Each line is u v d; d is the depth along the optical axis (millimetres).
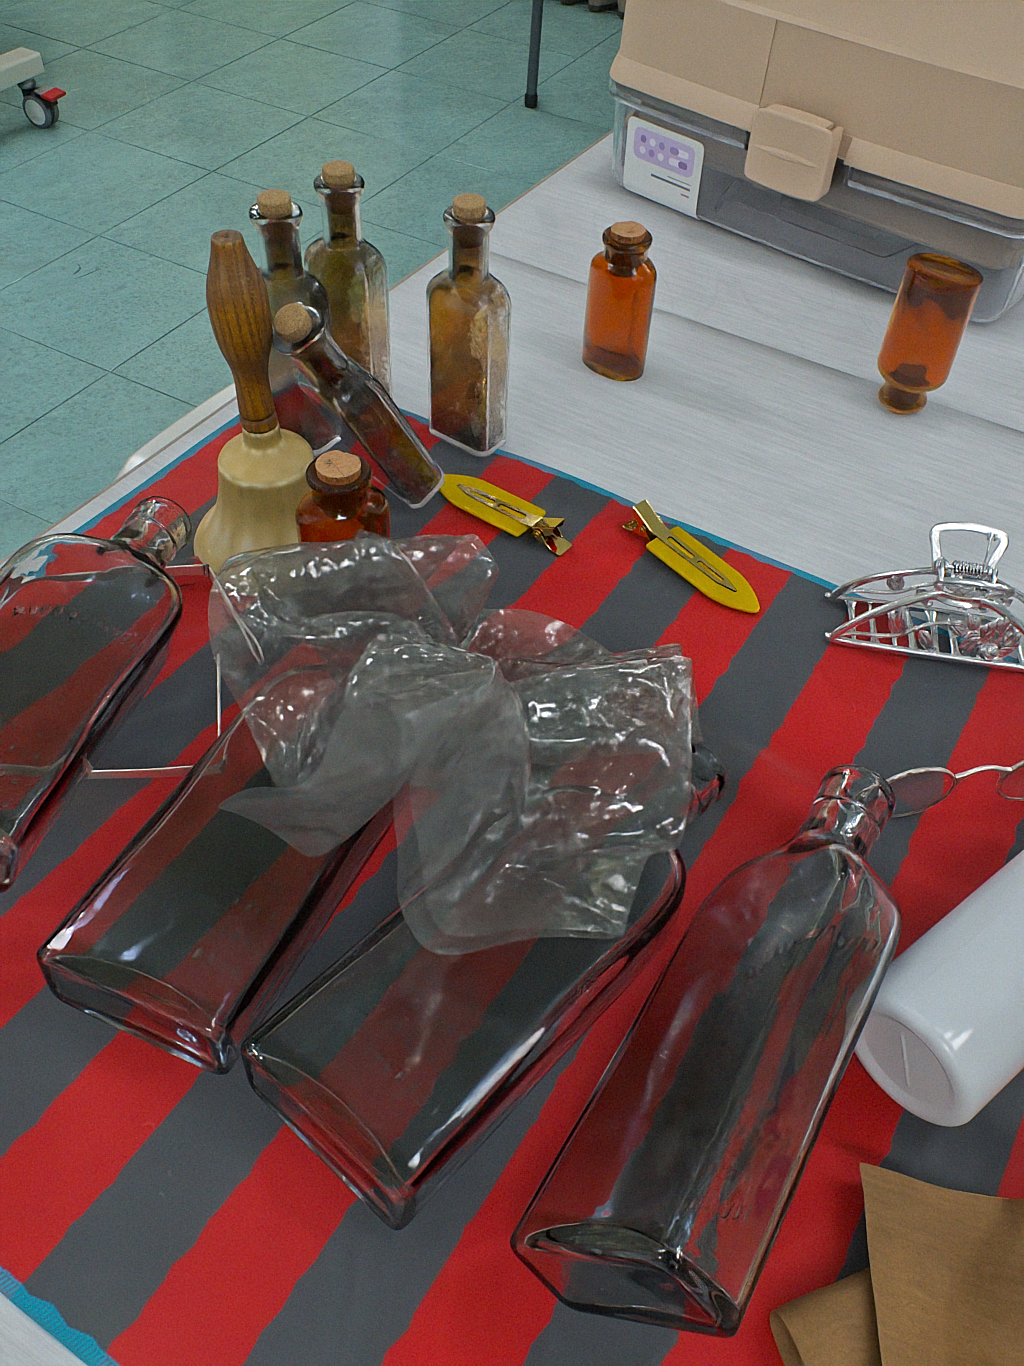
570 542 599
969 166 696
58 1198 375
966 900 409
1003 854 478
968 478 650
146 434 1624
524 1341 352
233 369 509
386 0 2800
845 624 547
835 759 509
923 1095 382
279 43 2596
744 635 558
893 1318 344
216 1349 348
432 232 2046
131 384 1703
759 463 653
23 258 1930
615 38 2694
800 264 807
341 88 2445
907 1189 376
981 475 653
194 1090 400
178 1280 360
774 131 739
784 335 744
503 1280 363
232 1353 347
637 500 625
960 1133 400
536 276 782
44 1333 350
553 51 2630
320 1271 363
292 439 552
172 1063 406
